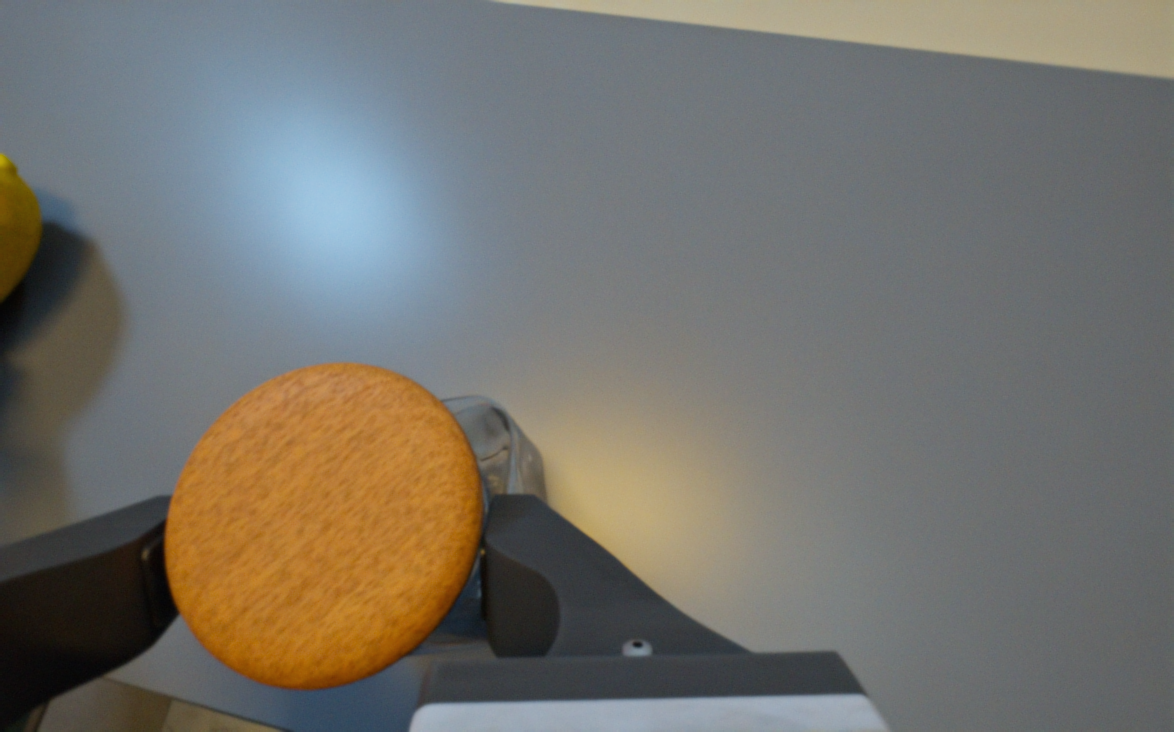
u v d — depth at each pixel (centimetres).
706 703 5.6
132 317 23.5
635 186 23.7
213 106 26.0
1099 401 20.3
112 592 10.2
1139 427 20.0
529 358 22.0
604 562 9.9
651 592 9.1
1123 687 18.0
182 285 23.7
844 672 6.0
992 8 24.8
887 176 23.1
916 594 19.0
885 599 19.1
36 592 9.4
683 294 22.3
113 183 25.3
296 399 11.1
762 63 24.8
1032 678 18.2
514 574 10.1
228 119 25.8
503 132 24.7
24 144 26.1
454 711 5.5
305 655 9.9
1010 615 18.7
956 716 18.1
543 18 26.2
